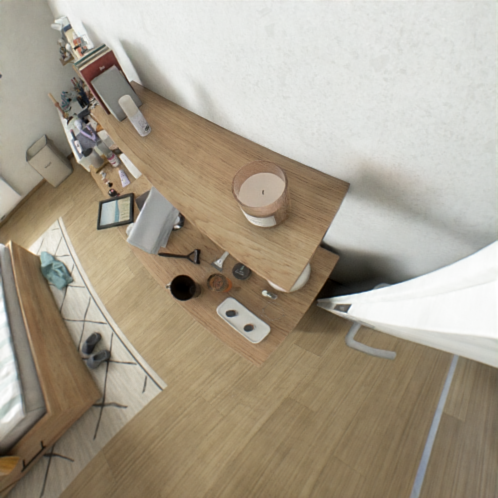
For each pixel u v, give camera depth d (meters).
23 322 0.463
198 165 0.431
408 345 0.533
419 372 0.371
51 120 2.072
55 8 1.426
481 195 0.179
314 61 0.248
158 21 0.410
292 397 0.453
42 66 1.880
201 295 0.520
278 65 0.287
